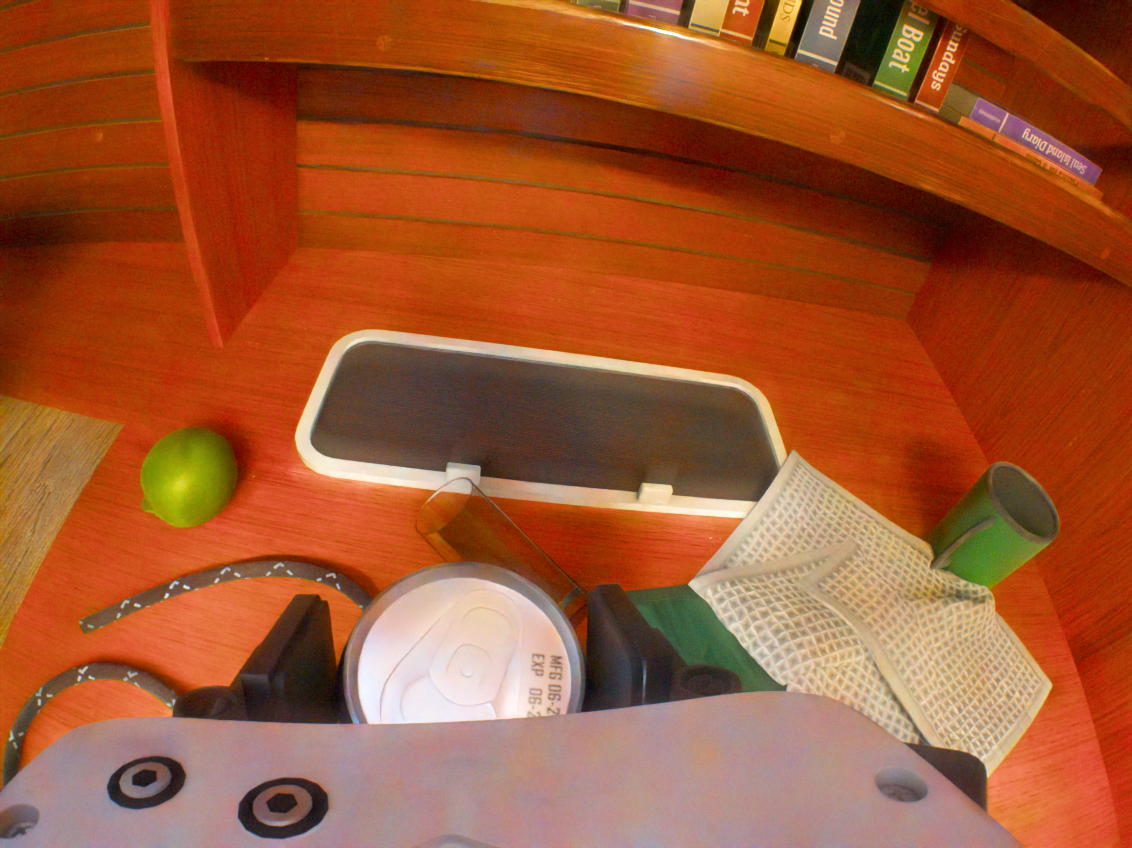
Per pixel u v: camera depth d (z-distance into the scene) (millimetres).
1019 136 346
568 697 113
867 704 326
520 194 589
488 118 535
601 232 625
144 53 433
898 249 666
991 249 567
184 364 437
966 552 390
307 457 389
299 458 396
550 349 536
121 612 275
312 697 98
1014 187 322
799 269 682
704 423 496
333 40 287
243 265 470
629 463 453
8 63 383
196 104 334
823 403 556
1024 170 312
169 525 333
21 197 481
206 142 362
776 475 467
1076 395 429
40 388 381
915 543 436
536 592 125
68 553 296
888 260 676
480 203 590
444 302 559
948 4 253
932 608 371
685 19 325
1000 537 360
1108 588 353
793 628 342
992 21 253
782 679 323
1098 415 399
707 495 438
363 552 355
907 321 731
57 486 325
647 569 386
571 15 279
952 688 342
